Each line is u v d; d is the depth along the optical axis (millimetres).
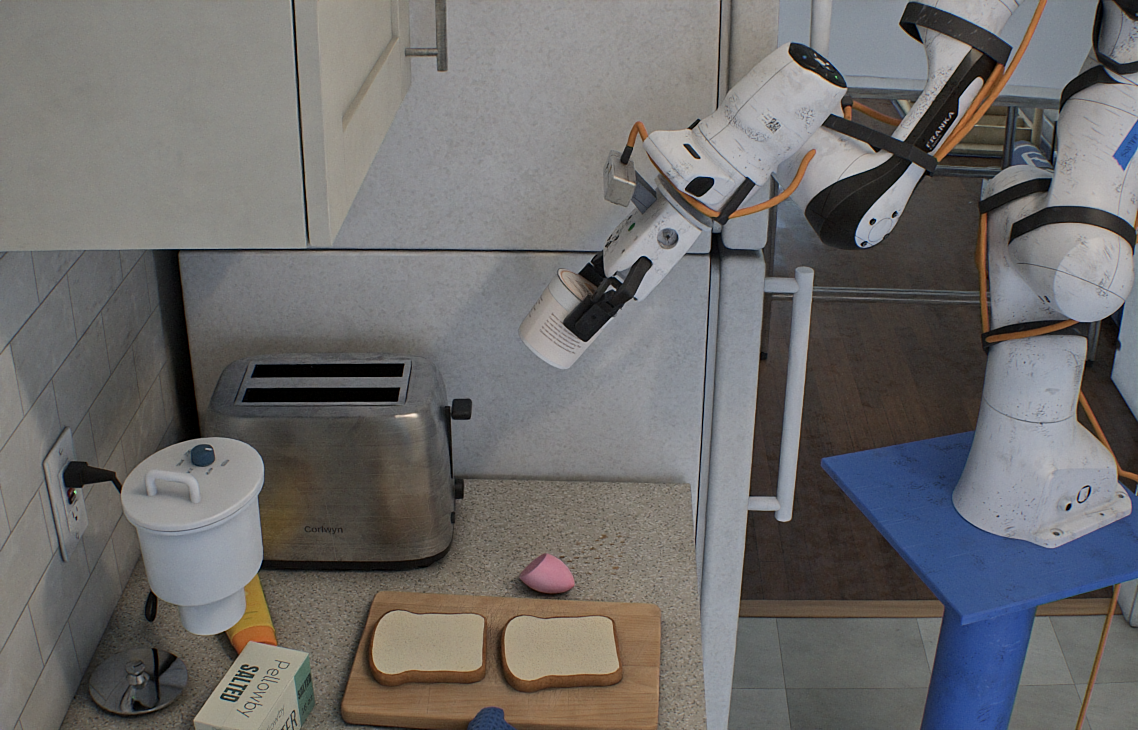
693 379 1663
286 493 1497
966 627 1637
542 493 1690
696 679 1385
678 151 1319
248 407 1480
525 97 1511
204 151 1052
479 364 1667
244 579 1243
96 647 1417
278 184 1063
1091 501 1563
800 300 1646
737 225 1569
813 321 4242
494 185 1561
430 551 1543
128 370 1521
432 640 1390
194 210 1075
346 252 1610
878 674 2789
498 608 1460
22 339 1219
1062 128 1378
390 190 1569
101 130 1046
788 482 1763
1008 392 1490
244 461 1252
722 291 1612
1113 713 2643
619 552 1581
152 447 1612
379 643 1385
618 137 1528
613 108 1513
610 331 1639
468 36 1482
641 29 1469
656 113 1513
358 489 1494
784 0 3512
